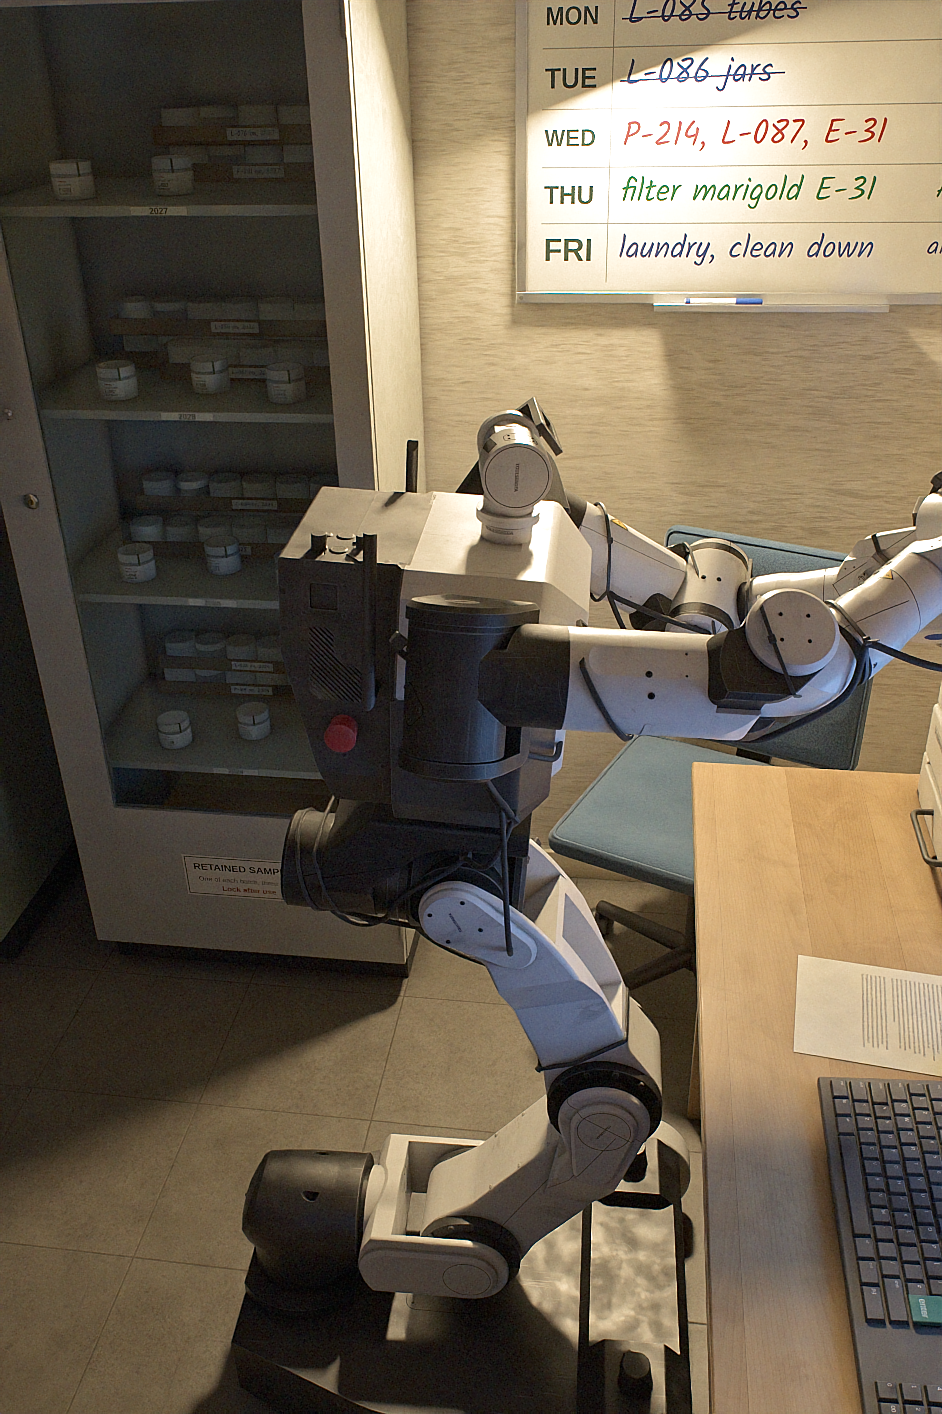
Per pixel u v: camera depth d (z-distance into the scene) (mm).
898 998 1460
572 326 2269
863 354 2220
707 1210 1213
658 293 2205
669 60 2025
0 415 2001
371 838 1356
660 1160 1916
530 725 1050
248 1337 1720
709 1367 1085
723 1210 1212
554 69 2056
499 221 2197
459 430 2398
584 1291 1752
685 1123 2242
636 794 2349
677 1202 1878
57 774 2807
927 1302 1094
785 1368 1071
